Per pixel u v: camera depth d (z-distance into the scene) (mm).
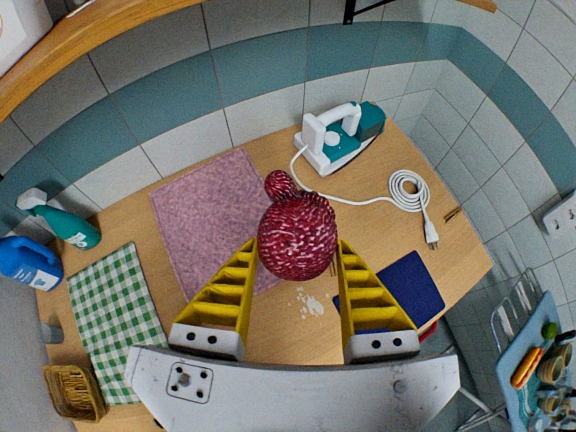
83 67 273
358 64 573
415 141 1063
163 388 77
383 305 134
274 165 622
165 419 66
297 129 673
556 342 389
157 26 295
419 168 625
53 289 464
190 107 477
